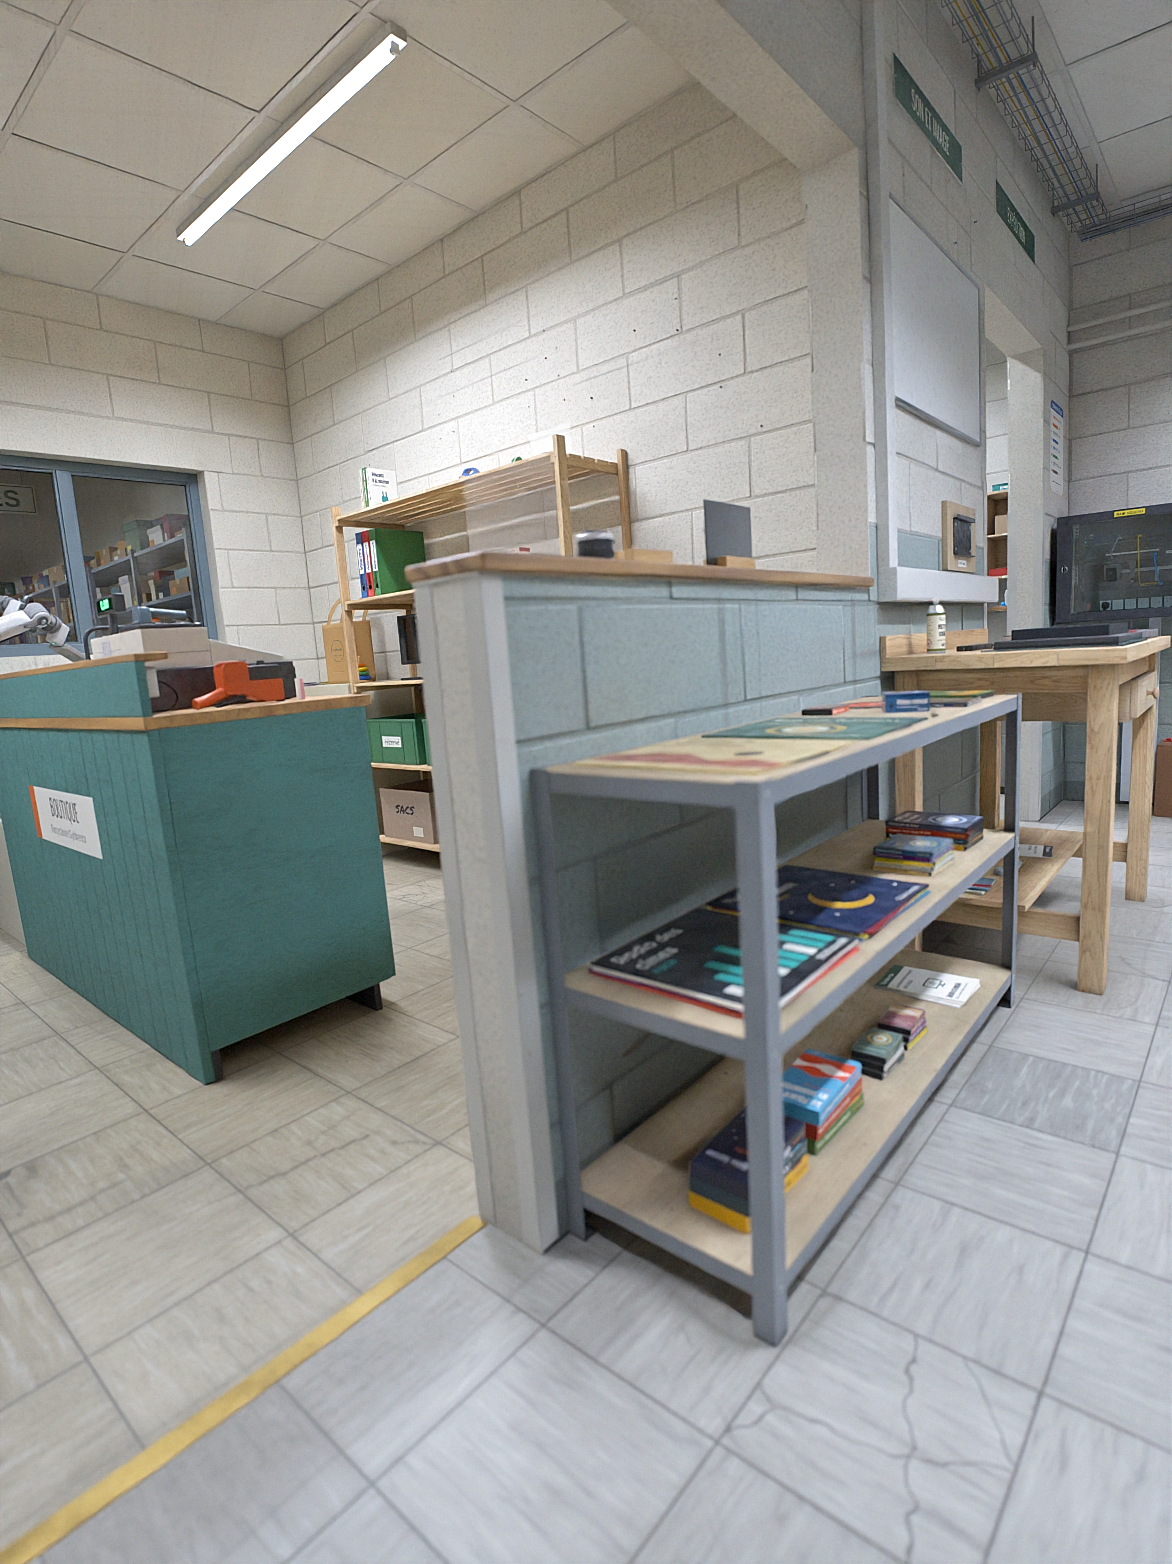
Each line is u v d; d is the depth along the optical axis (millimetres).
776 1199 1059
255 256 3611
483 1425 1005
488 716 1154
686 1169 1338
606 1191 1297
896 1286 1179
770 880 993
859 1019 1819
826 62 1829
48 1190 1540
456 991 1321
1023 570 3738
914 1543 828
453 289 3590
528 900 1226
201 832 1876
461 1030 1331
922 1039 1706
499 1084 1290
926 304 2353
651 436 3043
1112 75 2717
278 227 3383
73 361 3764
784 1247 1088
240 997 1969
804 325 2587
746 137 2598
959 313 2588
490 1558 845
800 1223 1191
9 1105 1873
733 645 1641
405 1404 1041
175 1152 1648
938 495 2546
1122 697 2280
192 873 1865
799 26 1725
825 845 1970
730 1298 1182
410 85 2591
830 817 2044
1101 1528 822
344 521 3826
